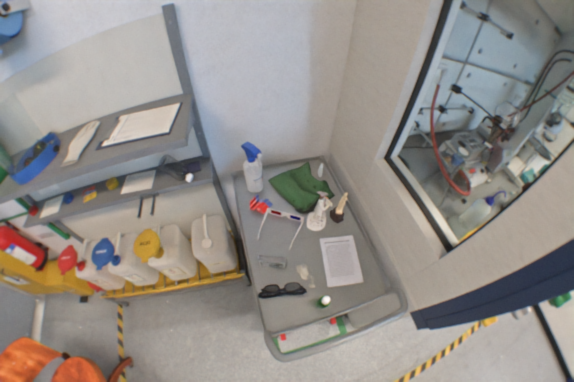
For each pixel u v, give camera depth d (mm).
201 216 1131
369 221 796
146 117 506
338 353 1130
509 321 1112
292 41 585
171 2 389
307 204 798
